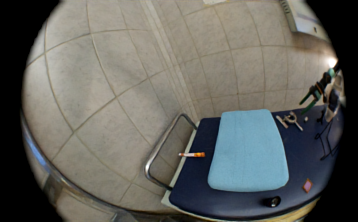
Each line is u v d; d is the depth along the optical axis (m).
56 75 0.081
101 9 0.140
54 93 0.083
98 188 0.154
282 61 0.301
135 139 0.350
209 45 0.464
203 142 0.484
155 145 0.445
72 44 0.104
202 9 0.331
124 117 0.319
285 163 0.140
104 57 0.236
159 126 0.488
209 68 0.551
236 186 0.185
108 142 0.247
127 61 0.333
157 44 0.501
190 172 0.358
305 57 0.161
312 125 0.154
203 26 0.402
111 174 0.221
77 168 0.119
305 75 0.221
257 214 0.096
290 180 0.108
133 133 0.347
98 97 0.230
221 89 0.601
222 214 0.158
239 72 0.486
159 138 0.477
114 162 0.248
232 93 0.584
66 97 0.125
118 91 0.302
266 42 0.299
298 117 0.263
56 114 0.091
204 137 0.511
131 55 0.349
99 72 0.228
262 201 0.126
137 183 0.304
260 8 0.178
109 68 0.262
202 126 0.593
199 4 0.312
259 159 0.211
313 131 0.133
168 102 0.577
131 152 0.322
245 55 0.411
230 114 0.460
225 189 0.219
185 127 0.737
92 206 0.091
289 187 0.091
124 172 0.270
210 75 0.576
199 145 0.477
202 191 0.266
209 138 0.491
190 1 0.310
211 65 0.535
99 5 0.117
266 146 0.231
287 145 0.223
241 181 0.187
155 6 0.369
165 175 0.468
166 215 0.361
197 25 0.408
